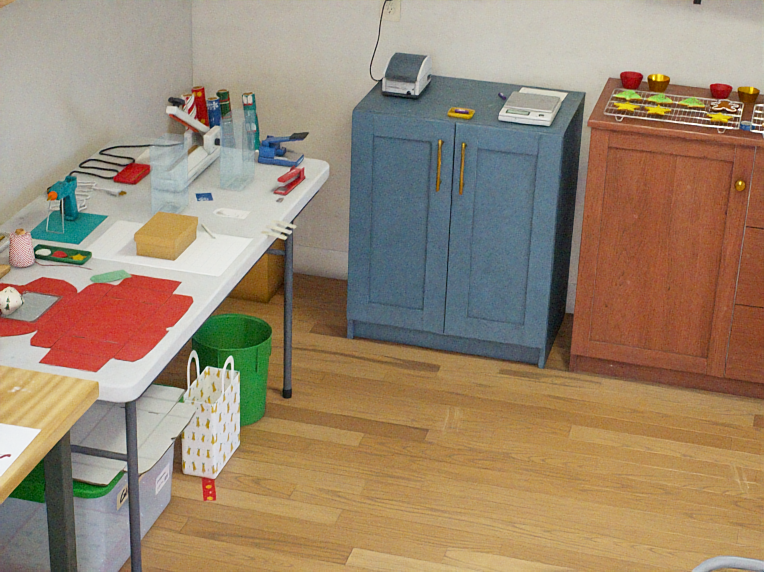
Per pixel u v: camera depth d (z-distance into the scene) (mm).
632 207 4851
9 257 3944
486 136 4864
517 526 4315
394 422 4804
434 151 4928
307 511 4347
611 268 4949
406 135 4932
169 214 4135
